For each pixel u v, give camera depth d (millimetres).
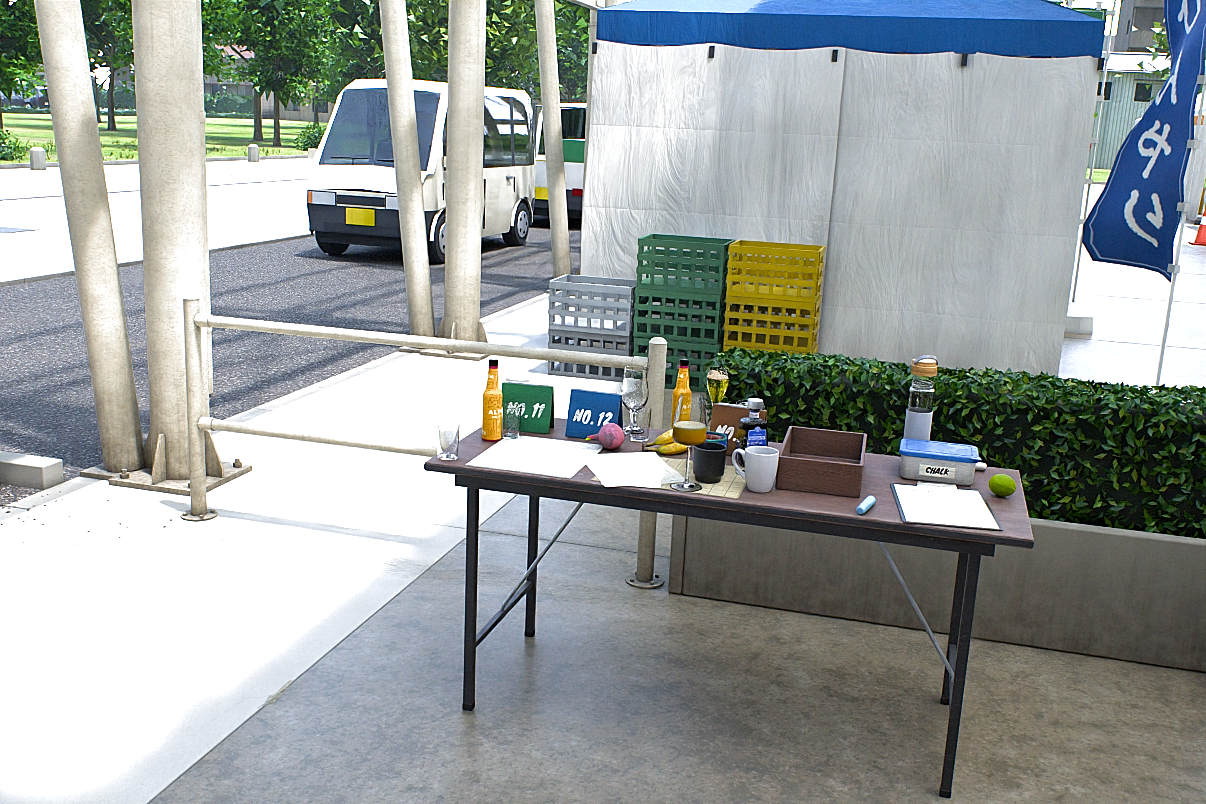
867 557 3911
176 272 4837
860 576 3932
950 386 3828
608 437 3255
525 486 3047
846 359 4003
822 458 3272
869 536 2831
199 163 4838
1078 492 3787
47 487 4936
